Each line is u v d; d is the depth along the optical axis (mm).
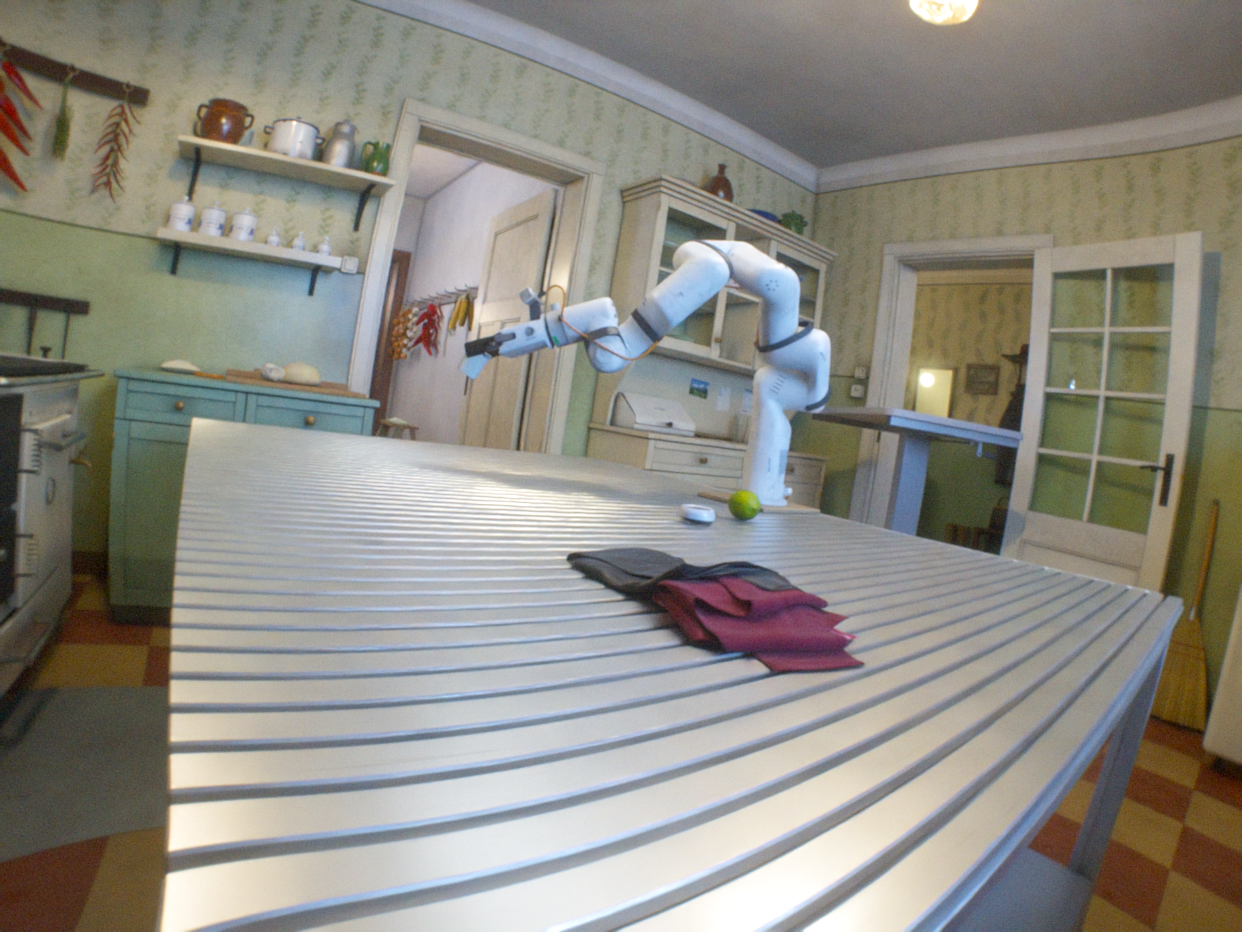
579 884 192
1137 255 2271
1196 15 1728
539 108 2924
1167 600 820
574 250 3146
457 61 2644
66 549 1530
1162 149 2302
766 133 3654
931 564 971
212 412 1821
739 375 3861
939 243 3343
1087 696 405
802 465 3567
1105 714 374
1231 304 2077
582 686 371
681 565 553
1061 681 440
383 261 2593
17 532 1074
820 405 1430
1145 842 1265
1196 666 1982
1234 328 2066
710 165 3582
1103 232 2558
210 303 2205
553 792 252
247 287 2287
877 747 325
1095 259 2480
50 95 1734
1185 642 2039
